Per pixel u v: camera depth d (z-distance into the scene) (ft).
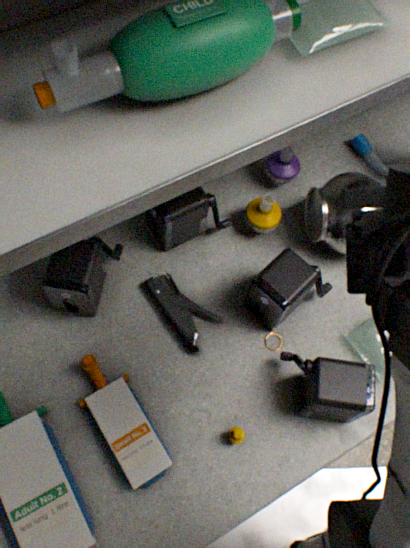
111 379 2.797
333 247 3.012
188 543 2.512
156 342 2.897
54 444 2.583
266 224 3.035
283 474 2.670
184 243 3.155
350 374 2.515
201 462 2.663
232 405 2.790
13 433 2.565
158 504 2.570
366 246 1.719
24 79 1.895
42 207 1.692
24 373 2.775
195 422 2.740
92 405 2.646
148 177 1.768
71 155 1.780
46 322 2.895
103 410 2.641
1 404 2.630
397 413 1.362
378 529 1.451
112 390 2.683
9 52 1.941
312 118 1.898
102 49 1.981
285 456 2.706
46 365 2.801
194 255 3.128
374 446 1.438
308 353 2.937
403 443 1.339
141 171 1.775
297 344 2.953
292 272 2.709
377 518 1.472
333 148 3.525
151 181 1.762
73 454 2.633
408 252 1.280
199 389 2.811
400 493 1.343
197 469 2.649
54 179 1.737
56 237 1.653
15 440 2.553
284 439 2.740
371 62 2.059
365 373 2.522
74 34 2.001
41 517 2.431
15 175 1.732
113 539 2.495
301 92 1.970
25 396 2.728
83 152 1.789
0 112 1.829
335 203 2.866
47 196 1.709
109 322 2.922
